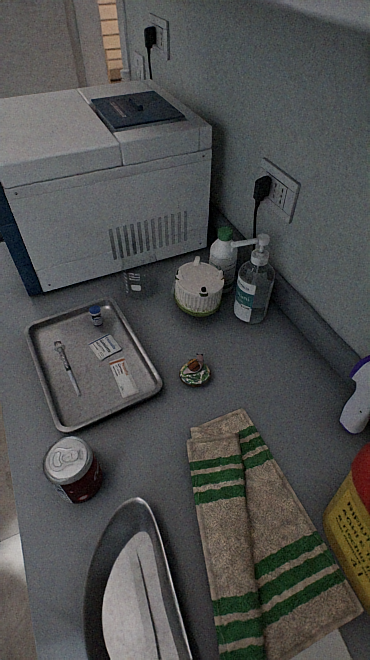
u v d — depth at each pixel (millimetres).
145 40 980
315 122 582
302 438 614
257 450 596
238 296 747
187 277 757
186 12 823
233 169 848
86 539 515
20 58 1822
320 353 729
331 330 692
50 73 1913
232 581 462
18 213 684
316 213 644
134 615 458
